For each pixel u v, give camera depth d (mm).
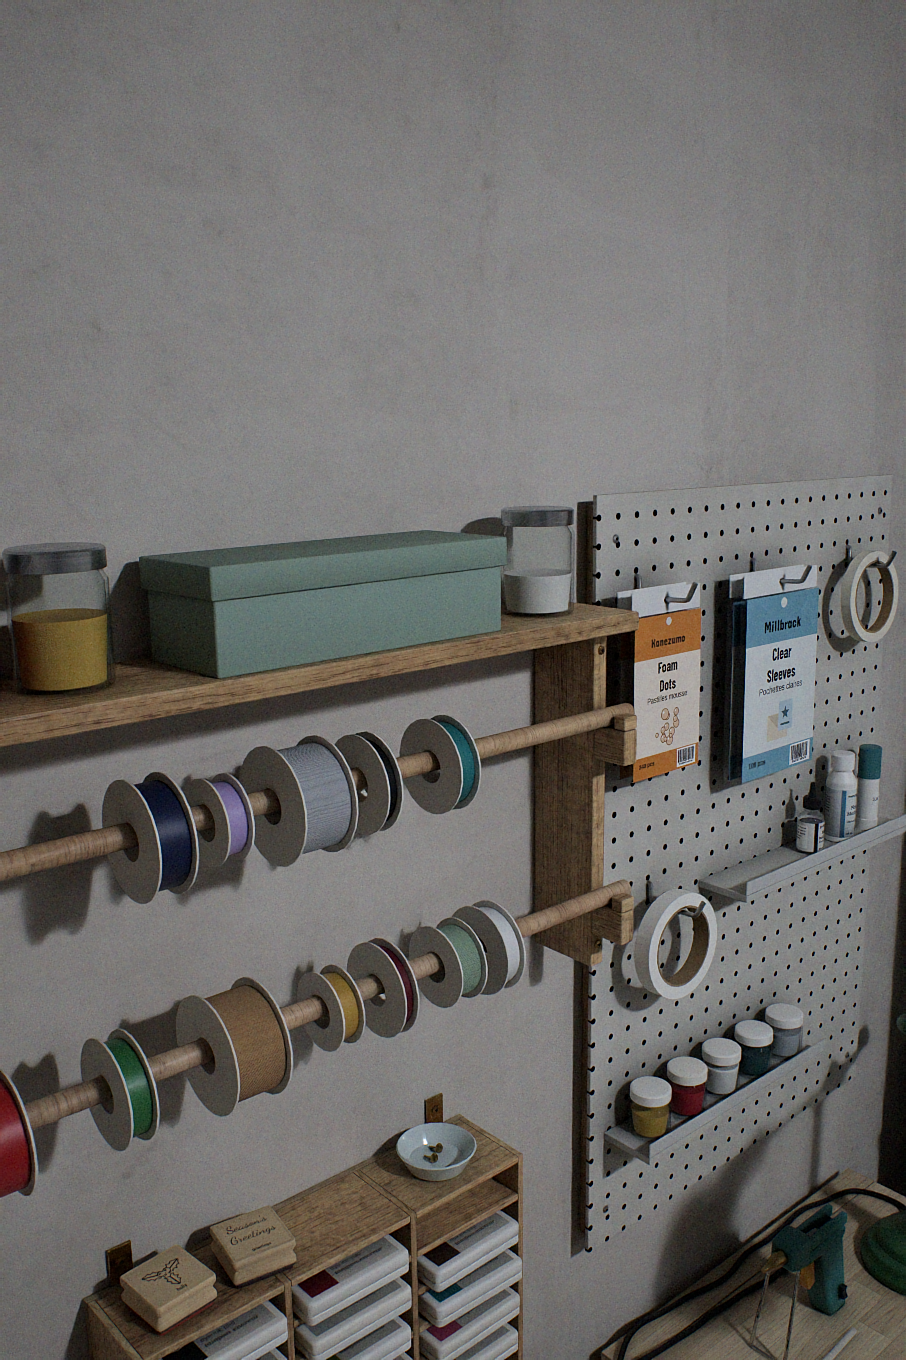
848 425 1339
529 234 988
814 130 1222
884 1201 1495
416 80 893
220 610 735
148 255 776
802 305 1251
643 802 1157
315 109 841
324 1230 927
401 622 833
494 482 1003
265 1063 783
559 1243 1212
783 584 1194
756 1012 1346
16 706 676
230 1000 795
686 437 1157
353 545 838
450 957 904
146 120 762
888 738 1500
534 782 1088
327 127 849
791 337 1246
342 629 800
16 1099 689
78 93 731
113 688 719
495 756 1050
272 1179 955
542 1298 1207
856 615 1290
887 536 1382
